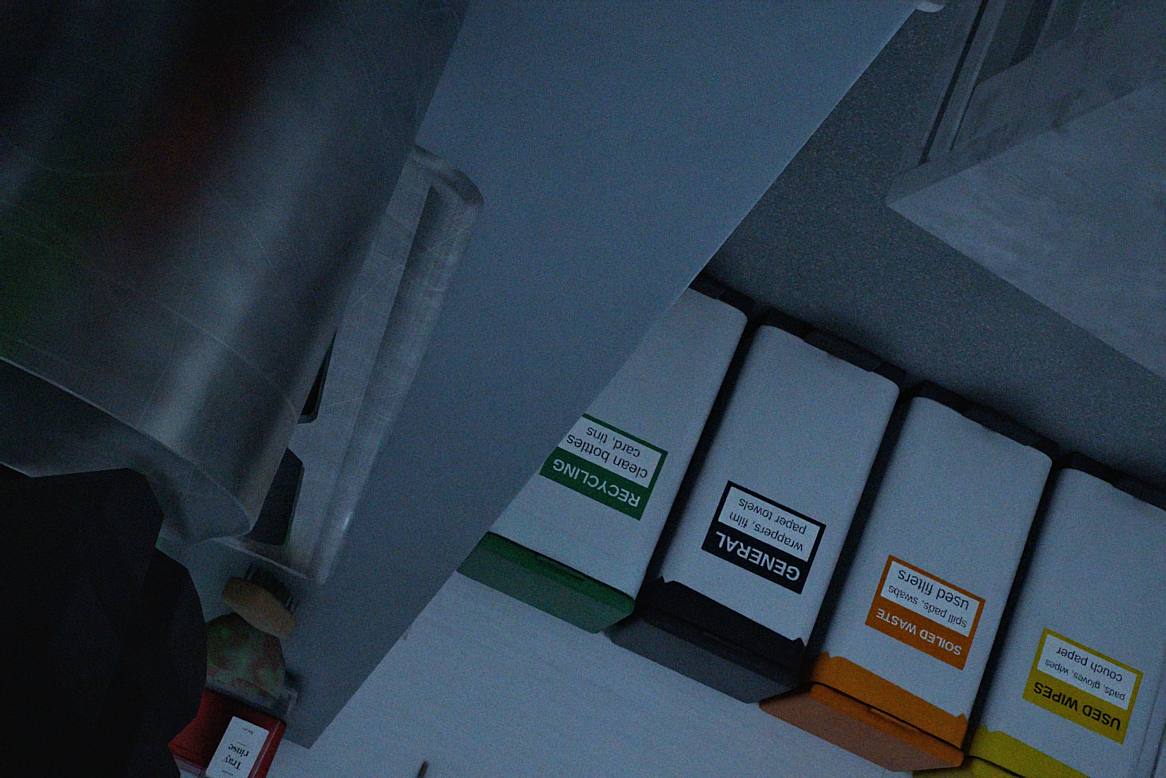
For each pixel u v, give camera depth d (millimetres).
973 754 2644
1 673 90
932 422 2756
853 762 2888
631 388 2664
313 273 380
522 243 567
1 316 333
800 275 2615
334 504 1022
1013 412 2768
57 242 340
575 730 2802
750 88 424
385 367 736
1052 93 704
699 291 2703
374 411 804
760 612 2613
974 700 2670
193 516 437
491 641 2810
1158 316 789
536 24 437
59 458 443
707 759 2836
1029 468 2776
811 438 2706
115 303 342
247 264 362
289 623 1390
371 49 388
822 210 2403
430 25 408
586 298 588
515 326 640
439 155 530
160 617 105
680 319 2712
